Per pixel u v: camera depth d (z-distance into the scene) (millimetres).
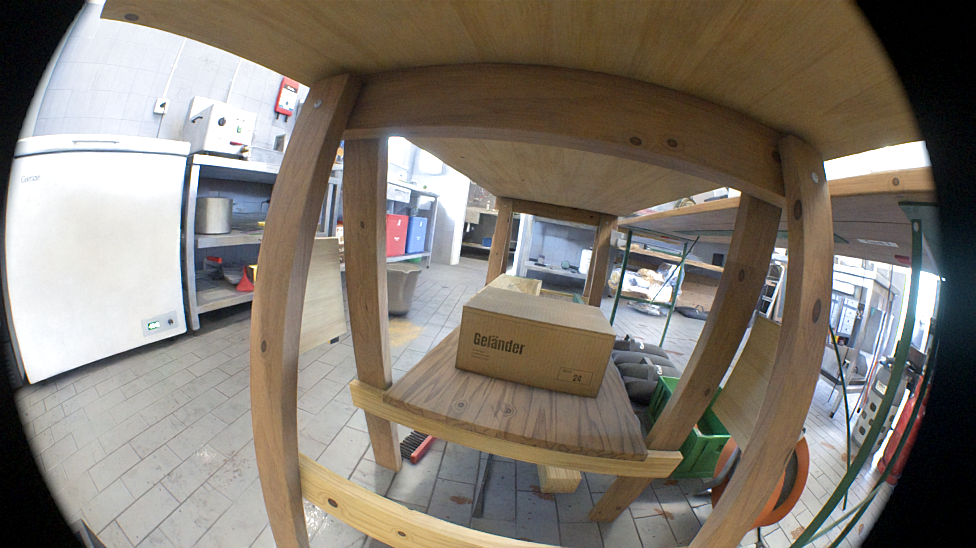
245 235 1134
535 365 544
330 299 411
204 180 1280
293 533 251
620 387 568
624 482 419
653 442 373
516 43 202
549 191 1074
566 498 564
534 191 1148
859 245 196
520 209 1539
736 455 398
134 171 502
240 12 119
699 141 201
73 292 287
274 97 1605
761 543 217
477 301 608
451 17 173
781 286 2444
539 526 479
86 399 245
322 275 385
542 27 172
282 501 255
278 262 260
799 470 231
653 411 893
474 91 253
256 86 1412
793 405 132
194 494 304
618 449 366
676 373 1134
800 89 88
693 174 237
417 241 3229
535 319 535
